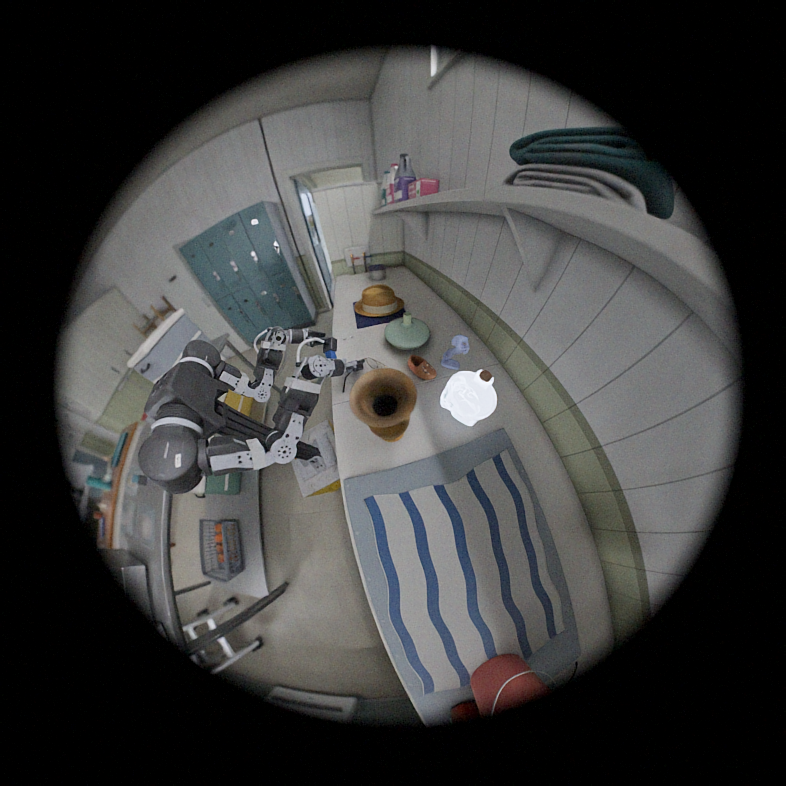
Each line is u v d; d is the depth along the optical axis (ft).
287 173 2.464
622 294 0.429
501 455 1.206
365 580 0.709
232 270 3.762
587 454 0.861
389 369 0.959
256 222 2.921
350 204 2.498
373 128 1.811
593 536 0.627
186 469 0.394
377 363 1.901
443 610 0.543
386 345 2.080
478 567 0.721
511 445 1.251
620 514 0.458
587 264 0.569
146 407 0.358
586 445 0.876
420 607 0.572
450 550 0.824
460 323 2.358
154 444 0.303
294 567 2.224
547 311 1.048
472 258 1.694
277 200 3.166
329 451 2.583
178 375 0.527
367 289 2.481
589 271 0.579
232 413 1.018
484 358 1.918
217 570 1.311
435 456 1.252
